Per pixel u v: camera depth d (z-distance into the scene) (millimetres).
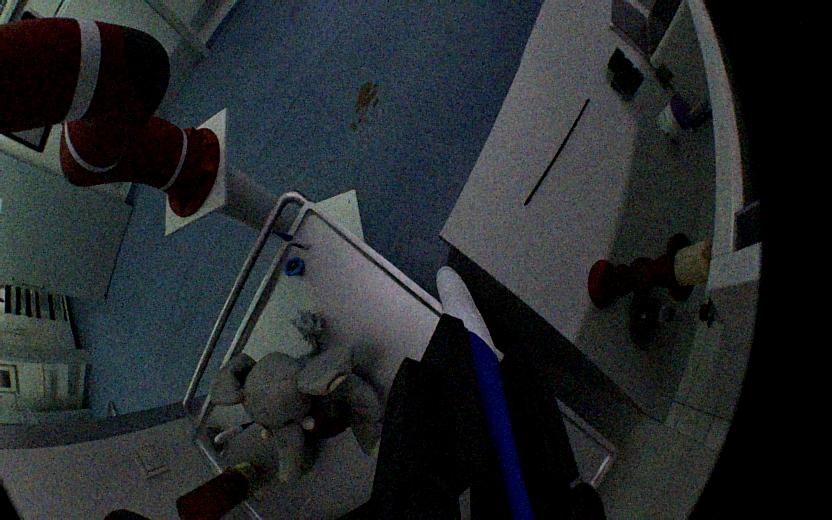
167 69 305
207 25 2077
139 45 231
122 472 349
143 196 2225
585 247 390
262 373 314
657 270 198
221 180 594
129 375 1973
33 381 1405
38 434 204
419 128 1473
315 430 330
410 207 1422
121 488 315
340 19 1794
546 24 464
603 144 396
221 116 635
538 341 686
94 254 1989
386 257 1419
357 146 1568
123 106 247
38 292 2245
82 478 246
